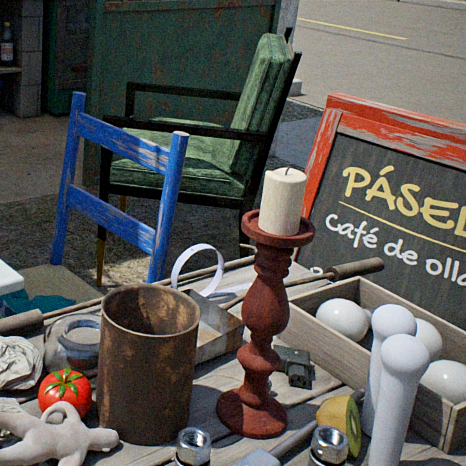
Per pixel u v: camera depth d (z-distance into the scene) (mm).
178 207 3403
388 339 710
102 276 2650
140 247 1603
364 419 796
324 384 877
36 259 2824
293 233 720
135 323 820
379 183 1555
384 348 706
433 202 1471
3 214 3206
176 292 797
